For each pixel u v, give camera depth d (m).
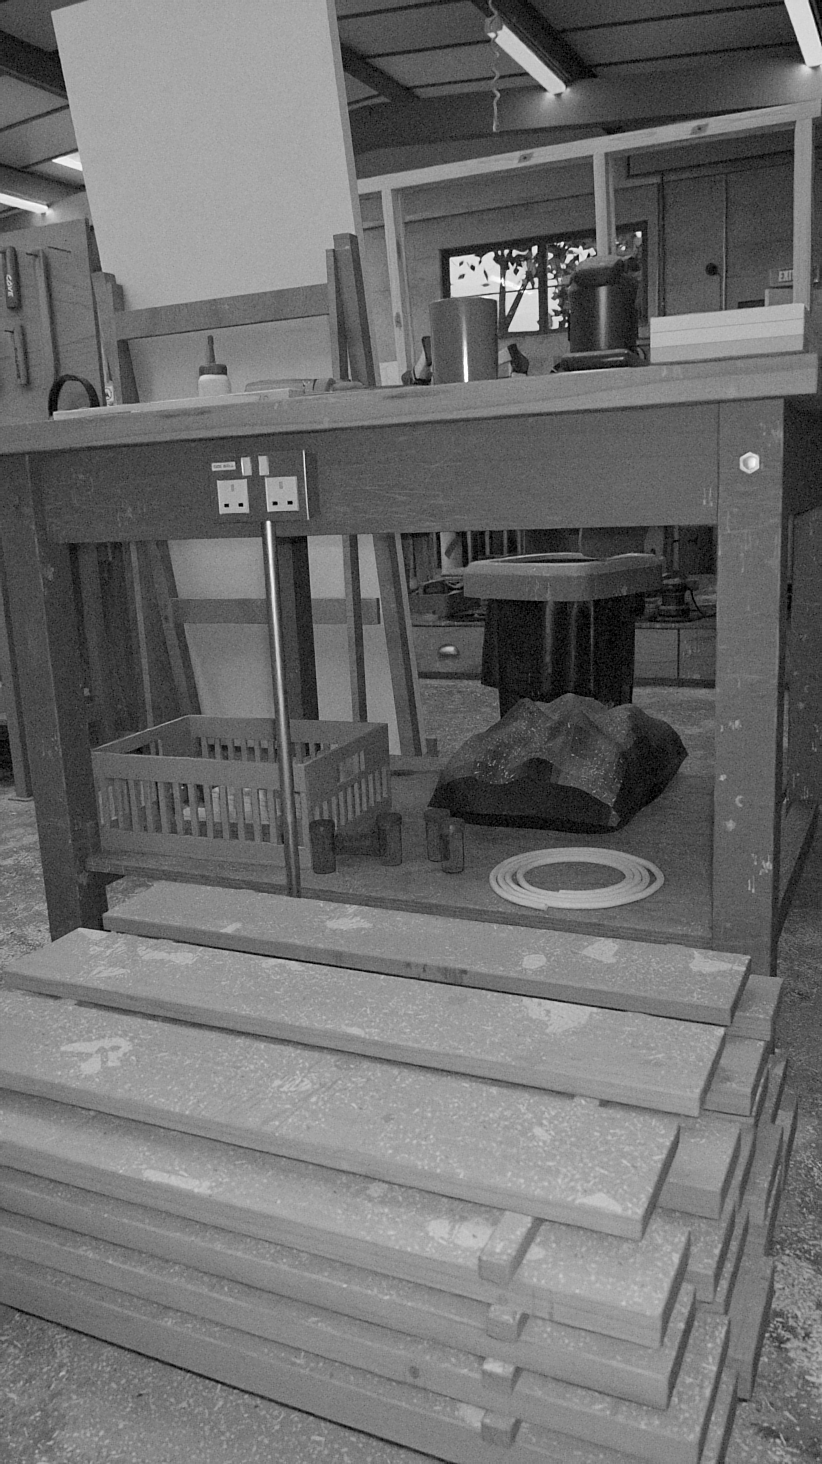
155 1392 0.980
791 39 7.124
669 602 4.141
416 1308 0.795
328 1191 0.857
